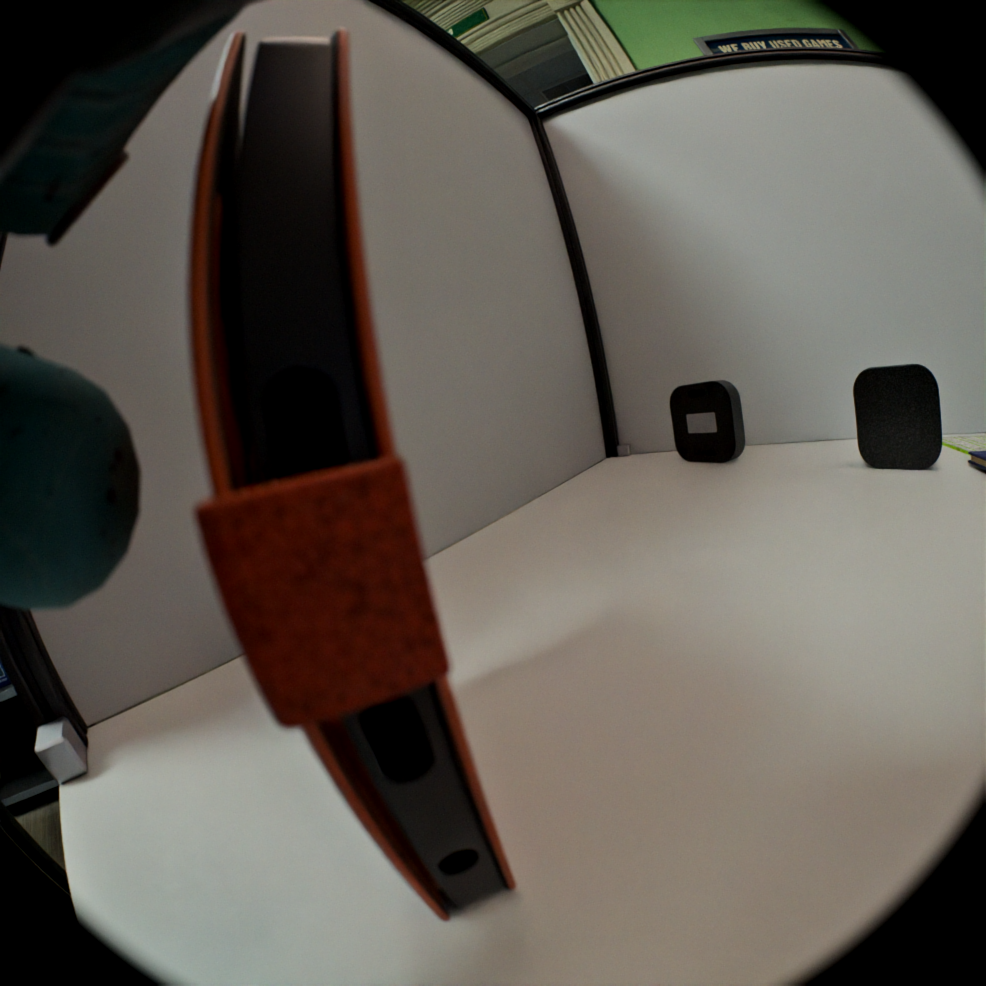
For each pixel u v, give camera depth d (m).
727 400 0.376
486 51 0.660
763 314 0.427
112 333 0.111
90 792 0.053
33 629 0.073
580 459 0.519
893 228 0.244
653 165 0.441
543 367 0.444
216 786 0.075
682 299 0.493
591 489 0.404
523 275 0.421
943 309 0.229
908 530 0.128
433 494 0.285
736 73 0.280
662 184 0.446
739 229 0.405
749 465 0.368
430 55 0.285
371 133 0.229
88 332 0.101
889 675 0.062
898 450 0.216
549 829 0.063
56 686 0.073
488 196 0.370
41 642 0.076
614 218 0.510
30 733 0.540
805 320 0.390
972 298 0.180
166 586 0.134
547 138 0.513
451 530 0.300
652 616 0.146
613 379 0.592
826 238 0.327
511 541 0.282
